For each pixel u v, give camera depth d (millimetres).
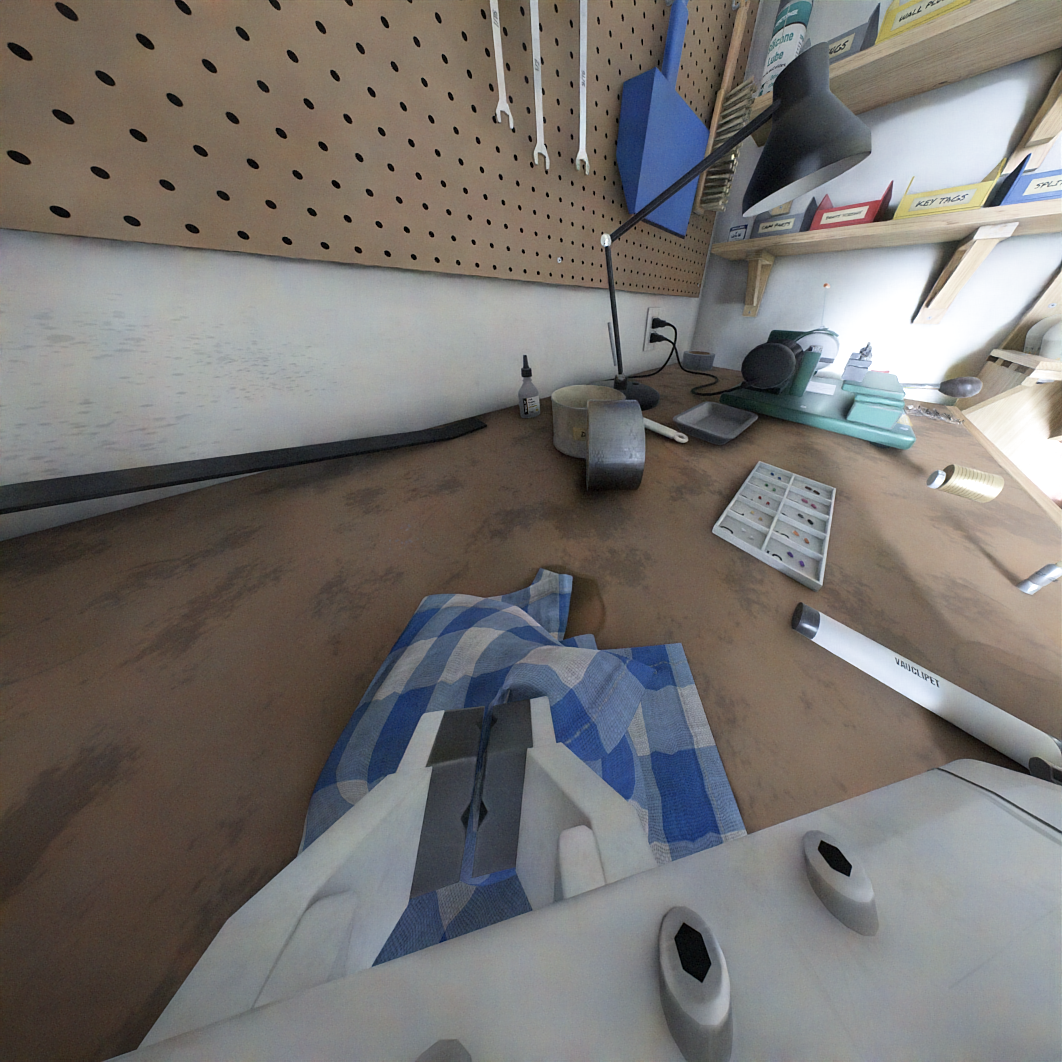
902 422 379
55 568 176
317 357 280
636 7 370
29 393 185
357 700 122
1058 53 400
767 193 325
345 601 162
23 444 189
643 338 713
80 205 166
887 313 602
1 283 167
